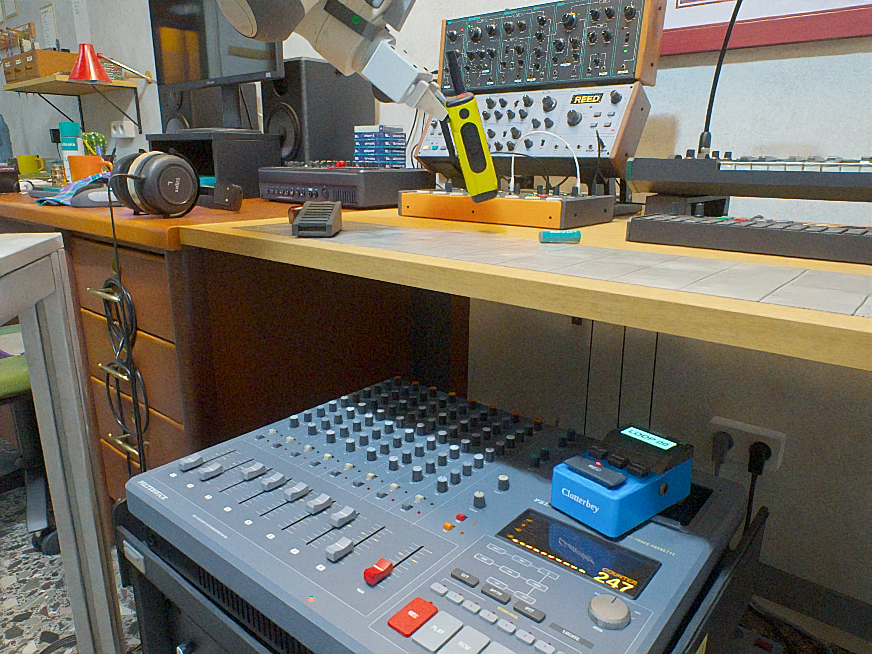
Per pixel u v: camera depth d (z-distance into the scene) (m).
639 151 1.232
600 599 0.473
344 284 1.186
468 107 0.767
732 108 1.109
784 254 0.654
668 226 0.729
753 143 1.098
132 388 1.005
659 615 0.468
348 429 0.782
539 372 1.496
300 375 1.145
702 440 1.268
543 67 1.087
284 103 1.489
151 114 2.457
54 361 0.639
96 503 0.703
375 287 1.252
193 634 0.679
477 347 1.607
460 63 1.201
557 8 1.059
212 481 0.655
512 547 0.548
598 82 1.038
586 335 1.393
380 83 0.748
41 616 1.177
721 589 0.545
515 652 0.432
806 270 0.572
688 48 1.116
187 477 0.663
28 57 2.401
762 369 1.165
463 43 1.191
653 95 1.193
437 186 1.585
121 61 2.528
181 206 1.007
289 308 1.097
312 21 0.751
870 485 1.088
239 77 1.412
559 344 1.444
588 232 0.859
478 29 1.162
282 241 0.746
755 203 1.116
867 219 1.013
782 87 1.053
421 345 1.251
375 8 0.740
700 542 0.557
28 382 1.271
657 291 0.482
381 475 0.670
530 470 0.683
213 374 0.998
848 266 0.601
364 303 1.236
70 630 1.143
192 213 1.094
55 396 0.655
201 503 0.614
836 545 1.143
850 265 0.607
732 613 0.612
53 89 2.590
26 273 0.549
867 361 0.378
